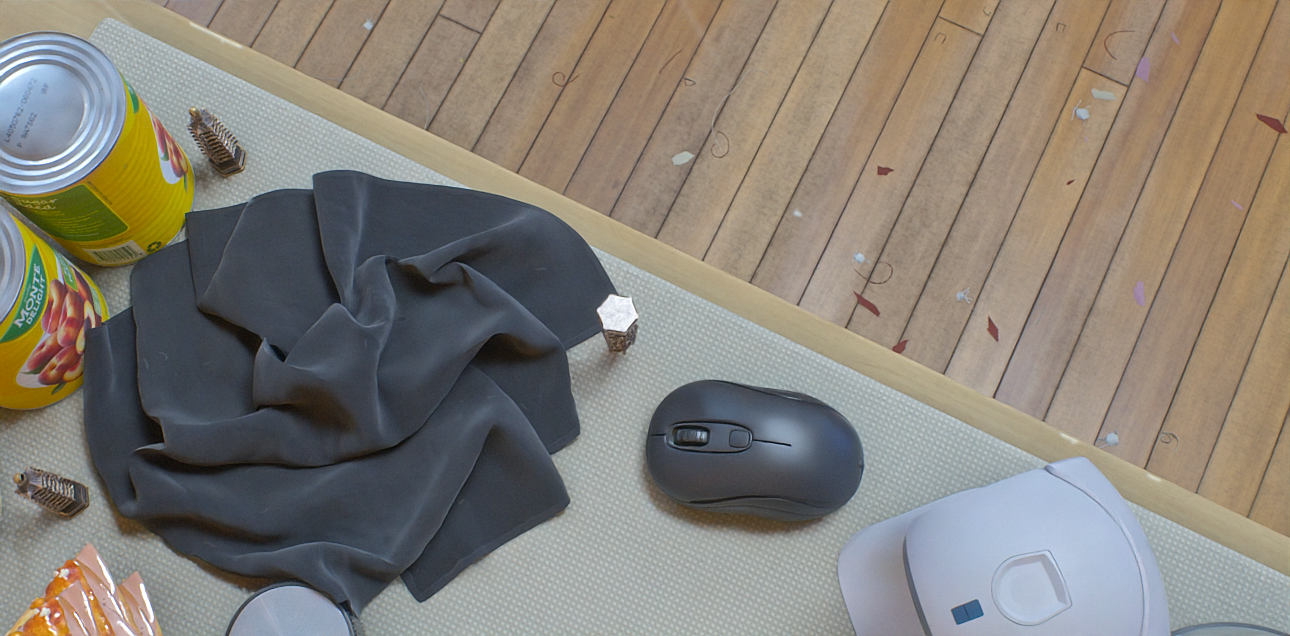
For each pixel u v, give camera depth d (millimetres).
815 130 1671
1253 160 1660
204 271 707
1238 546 698
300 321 689
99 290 707
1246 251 1630
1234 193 1649
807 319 728
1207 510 702
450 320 687
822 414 662
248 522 662
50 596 623
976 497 551
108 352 677
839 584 672
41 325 632
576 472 686
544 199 746
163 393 679
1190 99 1680
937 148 1664
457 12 1712
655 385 697
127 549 677
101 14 774
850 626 667
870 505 681
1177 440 1572
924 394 718
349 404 657
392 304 685
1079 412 1582
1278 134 1668
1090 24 1706
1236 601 669
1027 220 1641
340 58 1696
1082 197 1648
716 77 1689
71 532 679
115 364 691
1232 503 1555
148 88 739
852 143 1666
